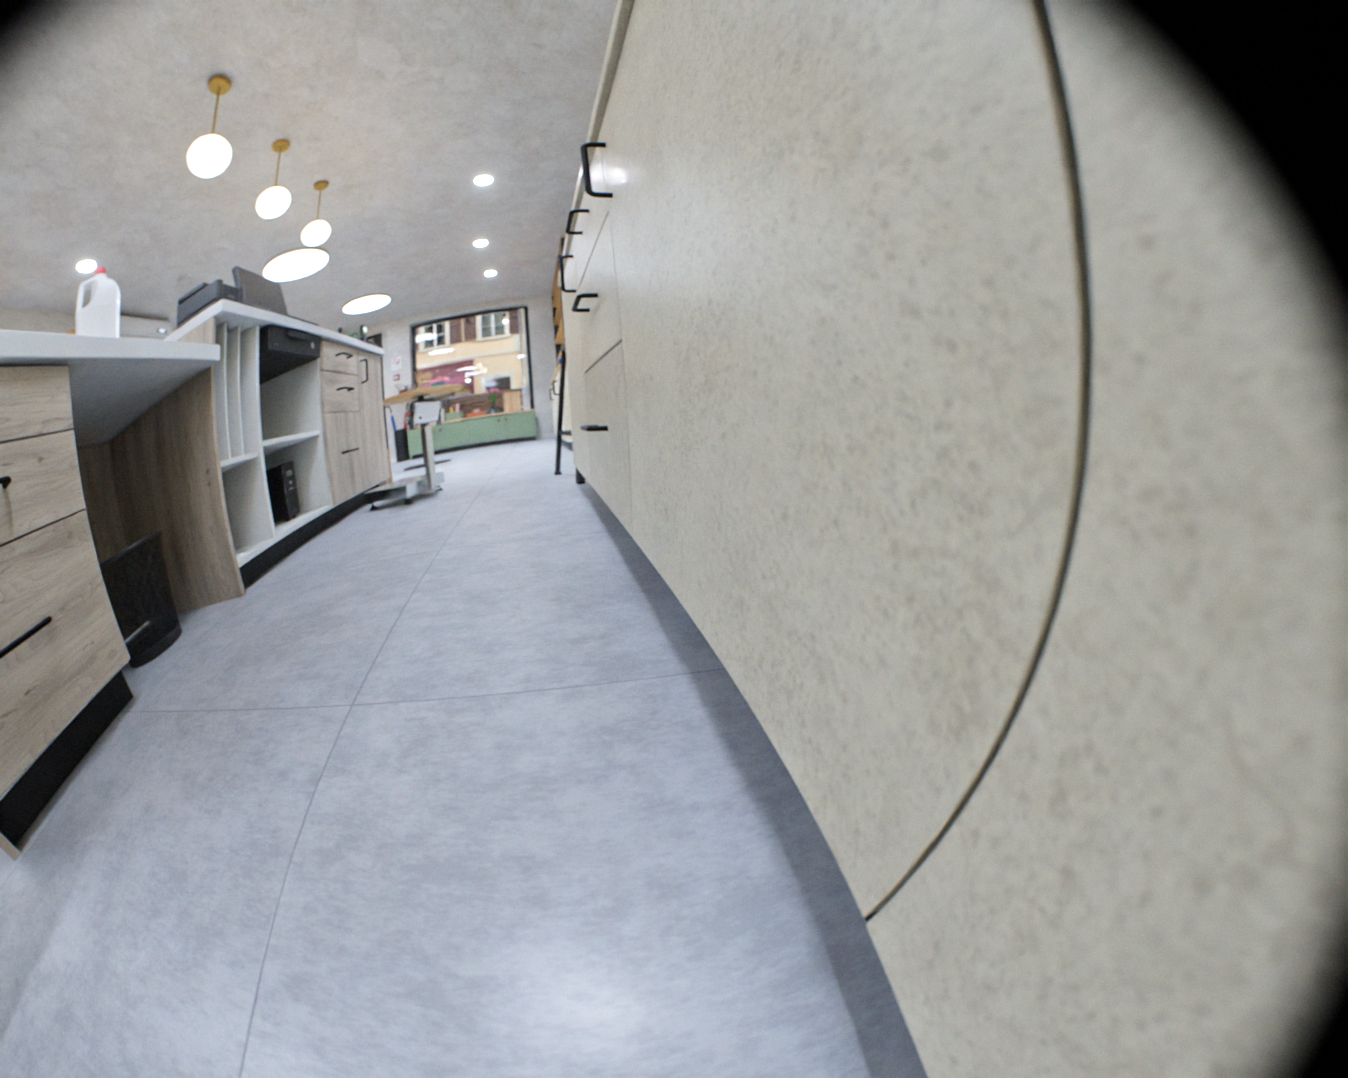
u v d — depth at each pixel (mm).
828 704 190
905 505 116
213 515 789
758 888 247
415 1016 167
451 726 433
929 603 112
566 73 454
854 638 164
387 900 250
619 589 709
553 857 293
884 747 142
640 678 489
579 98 629
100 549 604
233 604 869
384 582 836
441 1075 130
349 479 1631
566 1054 151
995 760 76
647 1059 144
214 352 543
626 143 213
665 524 464
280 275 1702
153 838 234
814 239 96
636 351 444
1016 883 54
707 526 338
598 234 472
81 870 148
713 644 360
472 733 423
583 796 346
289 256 1488
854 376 120
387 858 285
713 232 171
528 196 1675
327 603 771
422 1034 156
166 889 189
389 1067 127
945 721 104
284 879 247
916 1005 75
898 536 124
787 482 203
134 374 344
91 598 333
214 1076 69
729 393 243
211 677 540
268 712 455
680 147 138
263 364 911
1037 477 50
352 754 394
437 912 246
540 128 865
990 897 63
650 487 504
